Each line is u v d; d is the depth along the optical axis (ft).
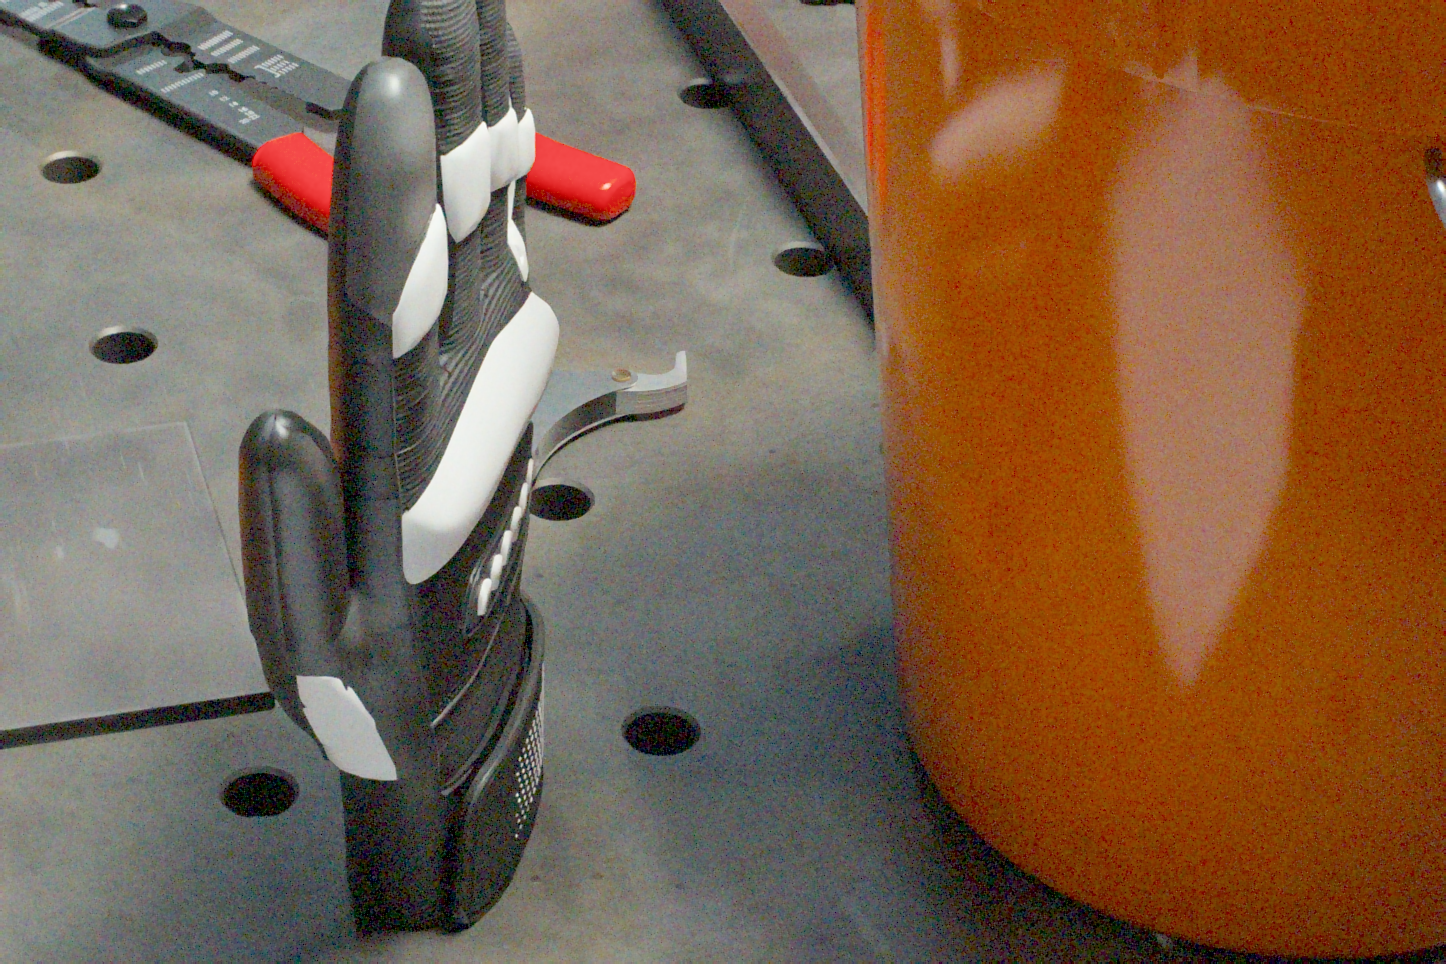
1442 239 2.427
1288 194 2.427
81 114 3.872
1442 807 2.783
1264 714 2.722
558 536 3.314
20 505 3.286
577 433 3.429
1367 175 2.402
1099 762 2.820
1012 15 2.422
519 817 2.936
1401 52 2.306
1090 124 2.473
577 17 4.076
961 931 2.919
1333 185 2.413
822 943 2.902
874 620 3.234
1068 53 2.452
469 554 2.723
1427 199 2.407
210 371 3.501
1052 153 2.511
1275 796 2.773
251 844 2.968
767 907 2.933
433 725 2.737
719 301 3.630
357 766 2.735
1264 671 2.695
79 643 3.133
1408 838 2.800
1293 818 2.785
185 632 3.151
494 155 2.698
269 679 2.650
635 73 3.982
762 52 4.009
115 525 3.268
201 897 2.916
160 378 3.488
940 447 2.786
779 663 3.181
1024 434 2.681
